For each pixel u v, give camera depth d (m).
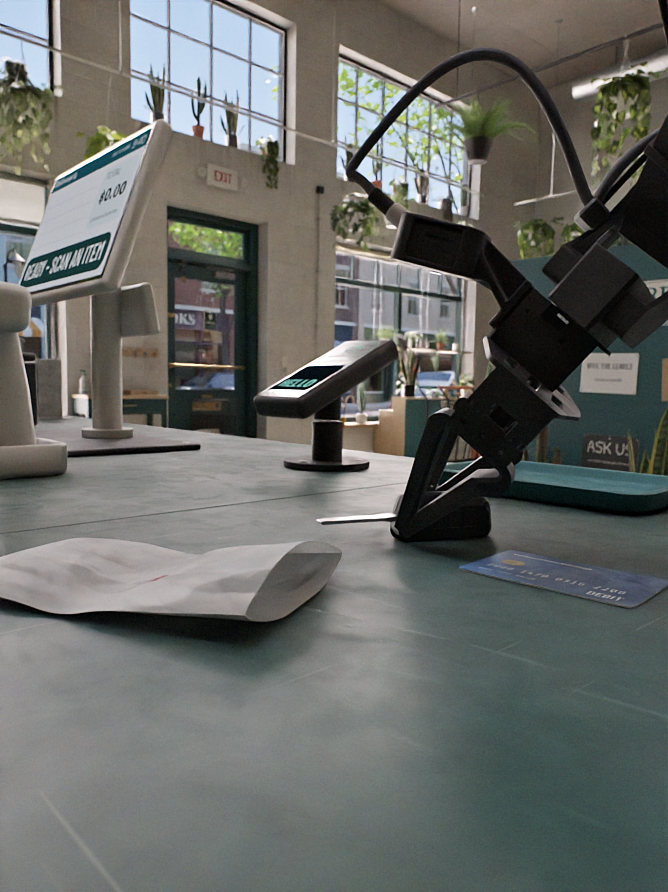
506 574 0.330
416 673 0.217
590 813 0.147
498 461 0.343
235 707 0.192
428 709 0.193
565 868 0.130
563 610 0.281
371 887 0.124
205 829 0.139
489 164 9.349
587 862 0.132
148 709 0.190
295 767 0.163
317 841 0.136
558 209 9.922
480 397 0.315
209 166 6.395
